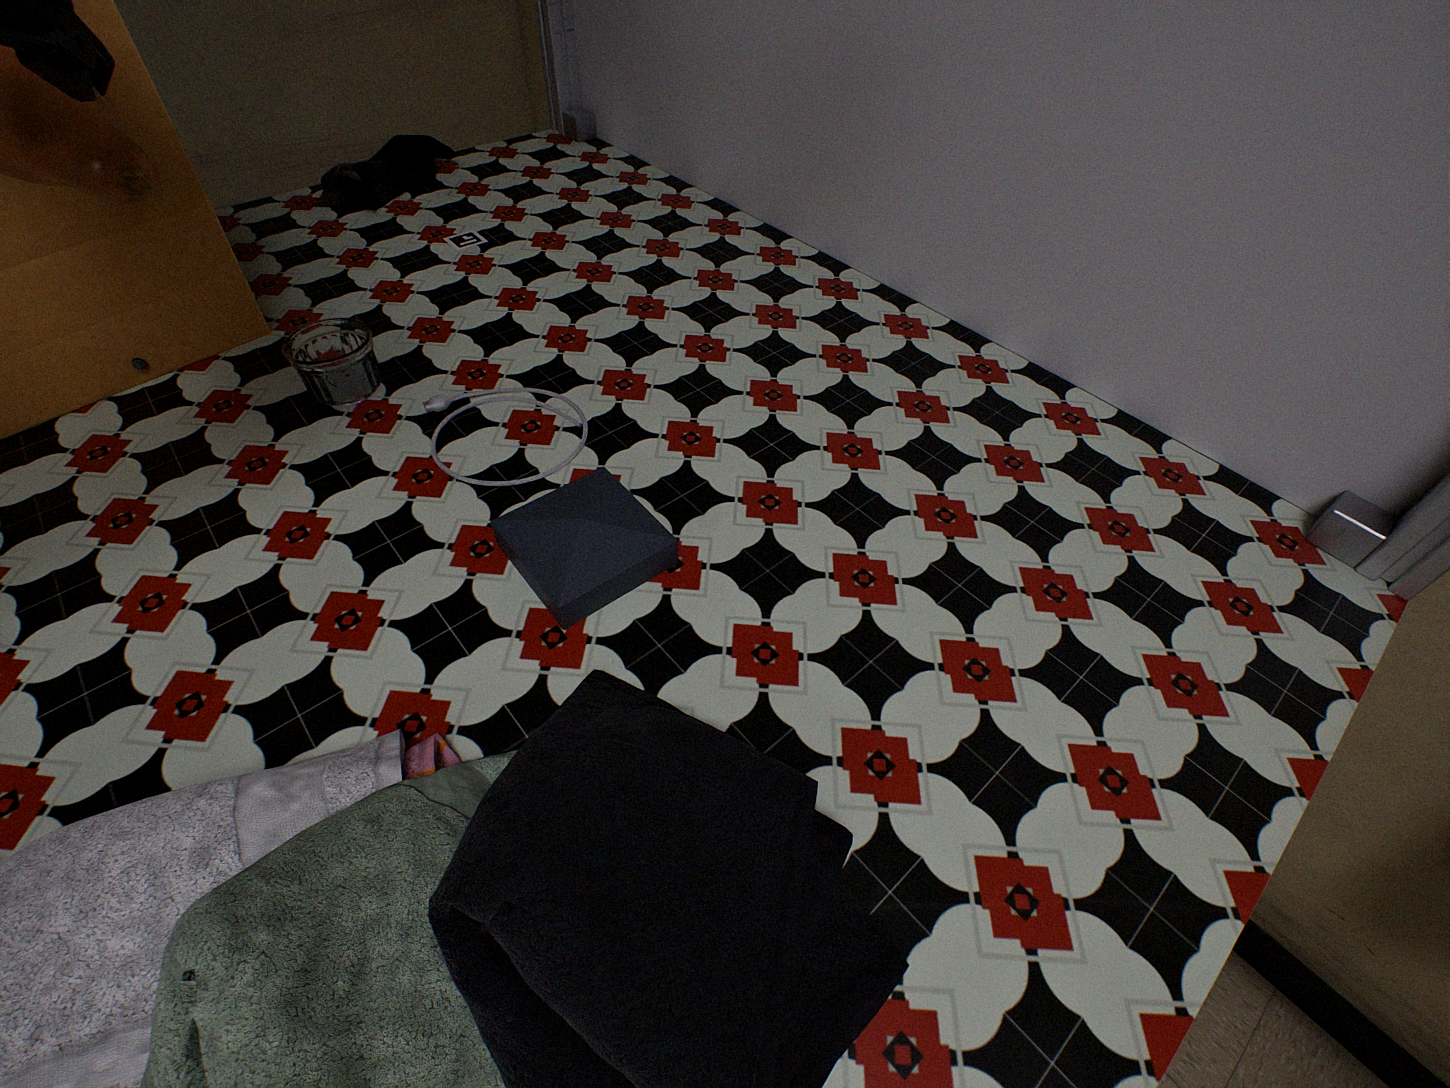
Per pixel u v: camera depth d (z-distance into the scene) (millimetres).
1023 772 397
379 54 1318
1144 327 586
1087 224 581
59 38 242
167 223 561
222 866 285
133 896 274
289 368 630
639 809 335
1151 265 558
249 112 1237
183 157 542
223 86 1190
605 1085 257
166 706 401
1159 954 334
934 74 618
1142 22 482
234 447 555
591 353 663
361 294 722
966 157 633
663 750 359
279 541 490
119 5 1041
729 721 412
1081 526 533
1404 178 417
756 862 329
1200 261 529
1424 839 793
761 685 429
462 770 356
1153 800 388
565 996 255
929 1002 318
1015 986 324
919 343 699
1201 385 573
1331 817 876
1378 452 498
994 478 566
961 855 364
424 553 488
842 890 329
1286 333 508
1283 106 446
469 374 633
